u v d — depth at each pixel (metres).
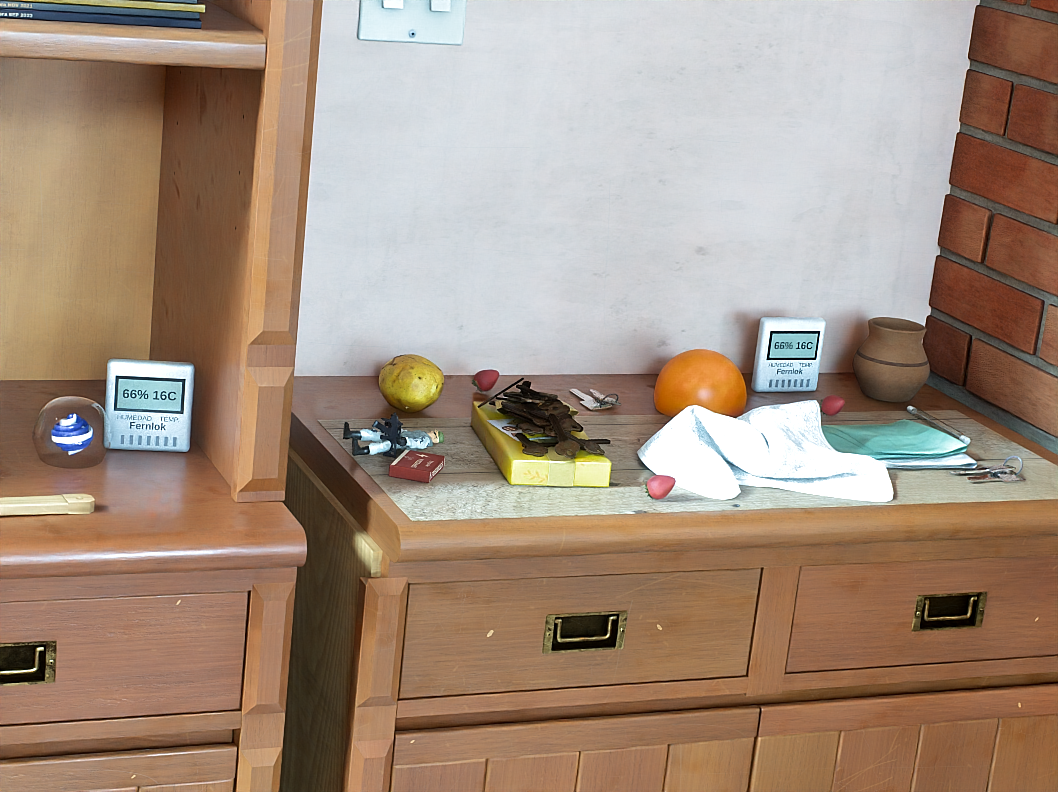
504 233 2.397
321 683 2.115
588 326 2.469
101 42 1.784
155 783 1.932
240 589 1.906
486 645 2.016
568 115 2.384
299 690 2.183
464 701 2.024
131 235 2.234
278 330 1.903
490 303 2.415
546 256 2.424
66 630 1.858
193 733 1.959
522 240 2.407
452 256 2.382
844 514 2.102
